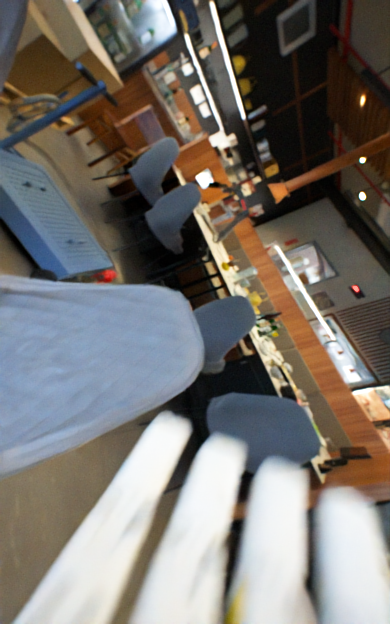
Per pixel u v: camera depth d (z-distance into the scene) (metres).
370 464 2.198
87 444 1.452
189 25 3.252
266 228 7.208
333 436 3.044
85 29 2.417
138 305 0.709
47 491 1.210
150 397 0.589
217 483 0.100
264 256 4.041
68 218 1.944
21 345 0.723
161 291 0.717
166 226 2.596
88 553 0.078
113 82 2.711
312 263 7.387
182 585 0.078
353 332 5.693
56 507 1.216
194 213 2.909
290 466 1.515
